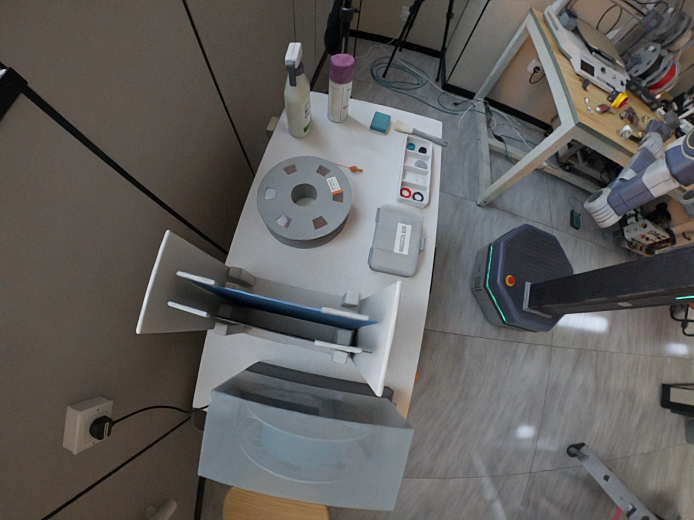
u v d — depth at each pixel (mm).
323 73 1523
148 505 481
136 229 421
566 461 1028
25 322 214
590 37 680
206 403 463
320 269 558
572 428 1082
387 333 263
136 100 330
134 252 427
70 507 249
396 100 1510
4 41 123
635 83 735
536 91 1353
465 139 1483
